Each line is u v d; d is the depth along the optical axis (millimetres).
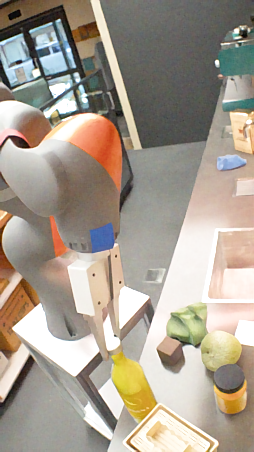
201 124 4253
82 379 1065
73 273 557
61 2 5388
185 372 876
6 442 1743
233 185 1566
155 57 3919
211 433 719
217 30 3514
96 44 5282
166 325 1015
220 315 997
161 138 4544
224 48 2107
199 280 1141
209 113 4133
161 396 837
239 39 2020
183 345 949
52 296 1088
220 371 721
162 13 3580
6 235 998
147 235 3028
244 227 1297
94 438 1657
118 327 666
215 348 810
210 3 3361
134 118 4489
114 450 747
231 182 1592
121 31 3842
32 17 5674
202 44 3660
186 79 3968
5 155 516
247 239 1302
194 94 4050
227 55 2005
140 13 3650
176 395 827
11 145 511
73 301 1111
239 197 1472
